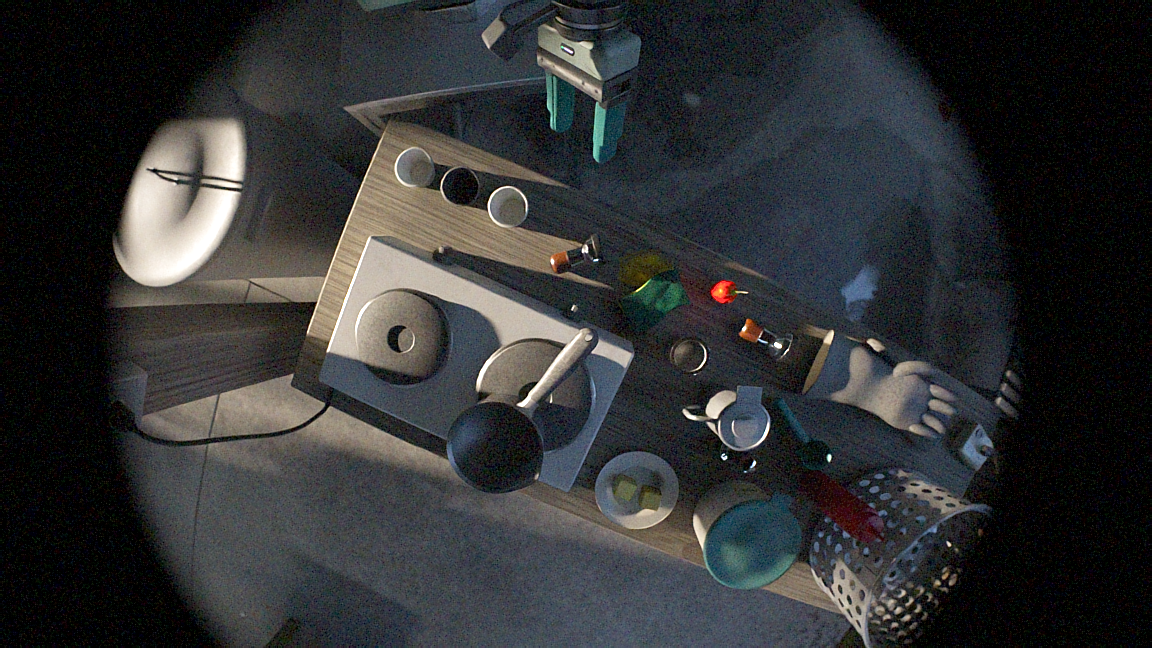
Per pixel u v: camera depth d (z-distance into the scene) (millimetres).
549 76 404
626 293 683
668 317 685
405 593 1624
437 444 724
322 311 704
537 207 672
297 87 1401
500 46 307
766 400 696
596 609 1601
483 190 671
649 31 1343
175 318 617
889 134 1349
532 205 672
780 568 623
